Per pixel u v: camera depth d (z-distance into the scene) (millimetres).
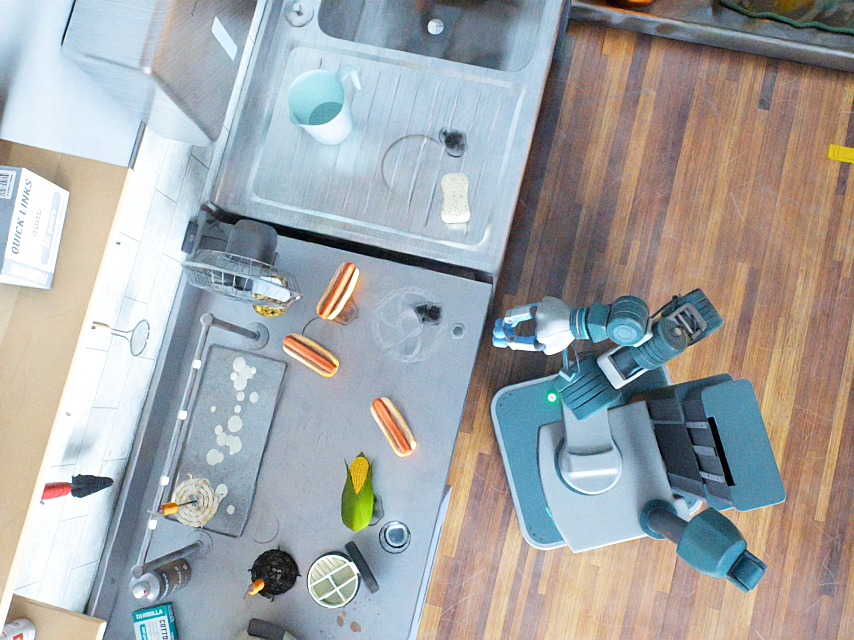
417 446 1680
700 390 1515
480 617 2485
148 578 1531
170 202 1560
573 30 2707
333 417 1704
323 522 1677
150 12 1118
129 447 1632
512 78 1778
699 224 2583
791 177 2576
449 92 1793
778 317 2523
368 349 1716
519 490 2280
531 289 2605
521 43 2082
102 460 1530
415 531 1658
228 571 1682
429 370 1699
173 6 1133
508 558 2501
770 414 2487
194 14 1197
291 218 1781
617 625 2446
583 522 1914
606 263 2594
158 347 1658
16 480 965
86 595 1596
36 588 1399
